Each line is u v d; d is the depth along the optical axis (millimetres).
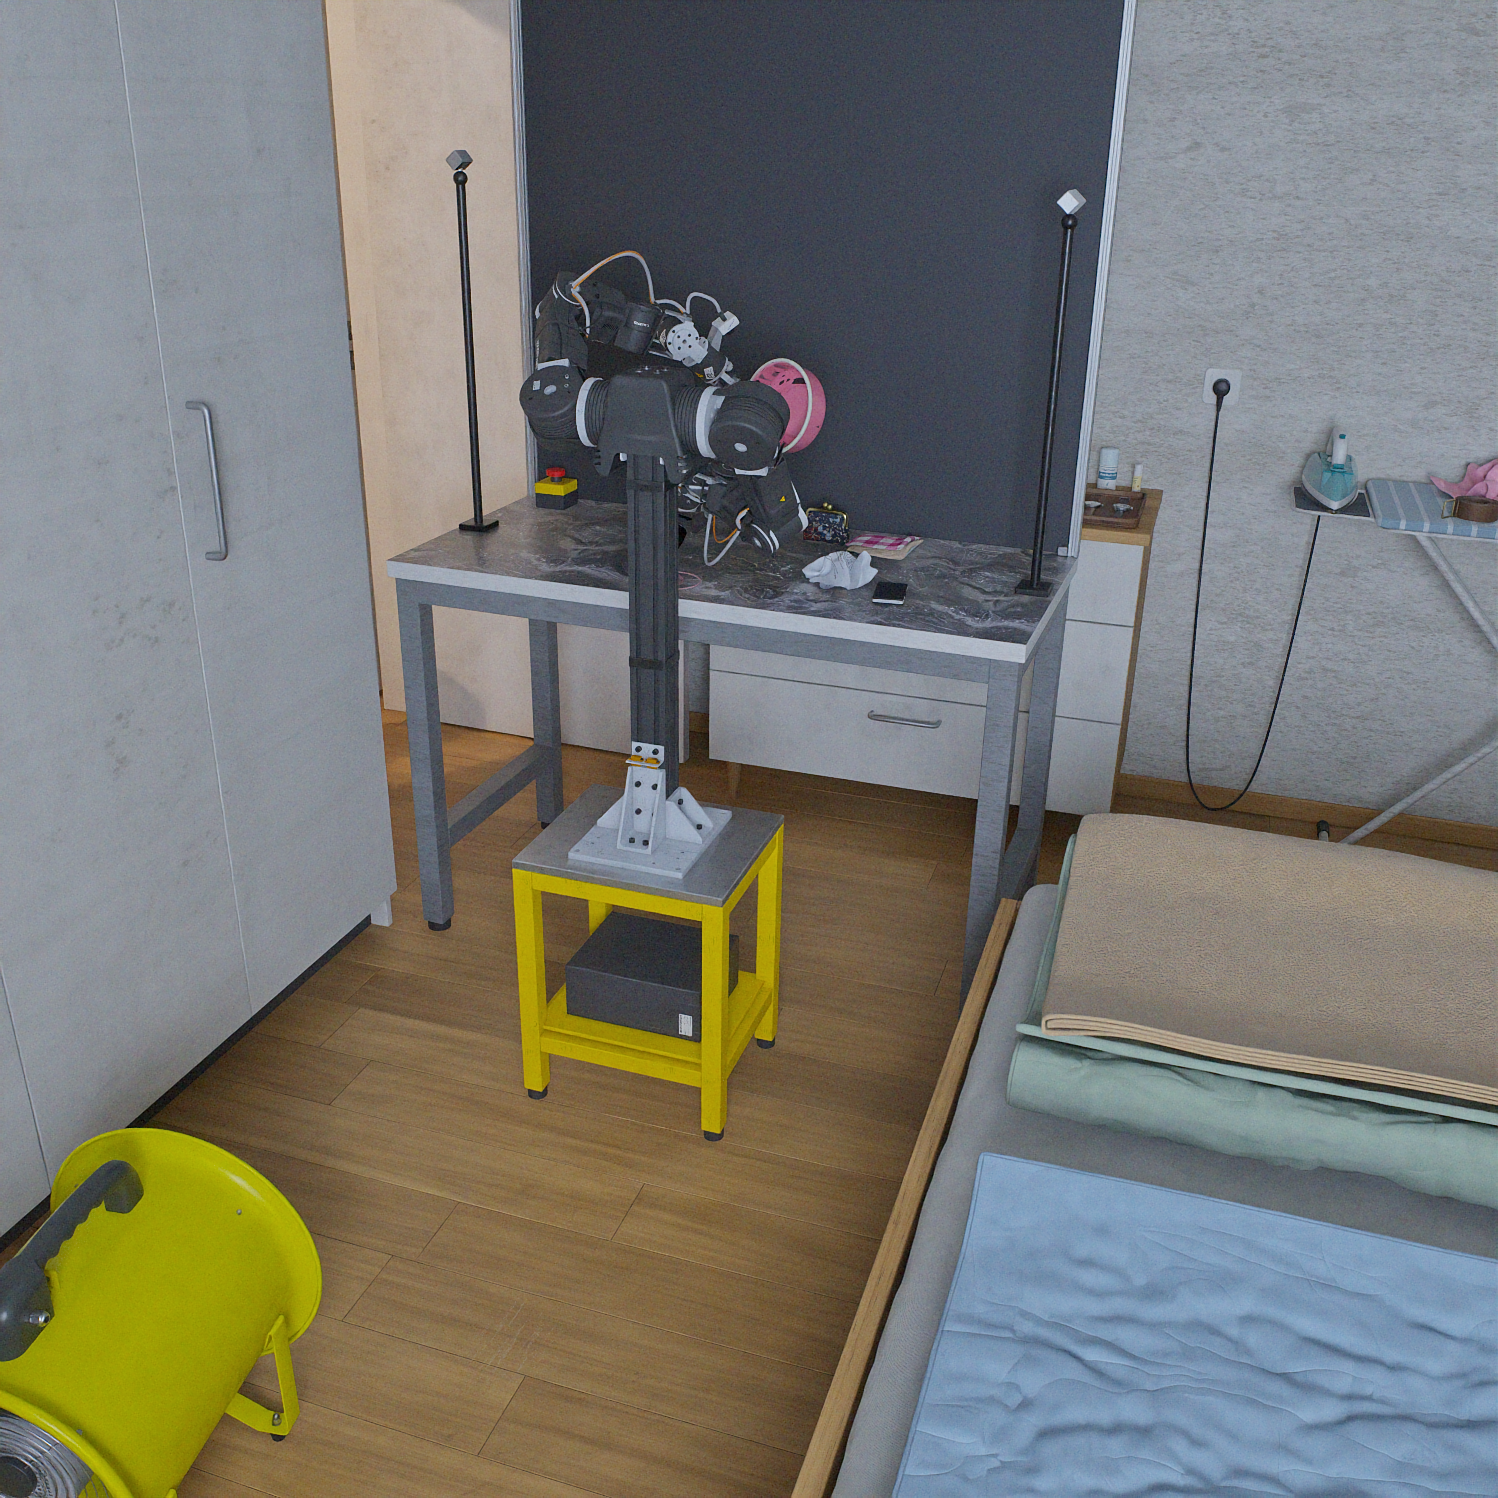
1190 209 3165
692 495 2434
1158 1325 1285
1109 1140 1677
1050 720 2922
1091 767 3269
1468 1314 1274
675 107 2784
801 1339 2028
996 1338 1274
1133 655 3313
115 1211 1676
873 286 2781
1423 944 1854
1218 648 3510
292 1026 2703
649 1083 2567
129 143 1995
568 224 2949
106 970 2196
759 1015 2551
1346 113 2999
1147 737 3652
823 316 2837
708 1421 1895
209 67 2124
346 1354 1984
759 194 2791
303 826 2654
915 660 2426
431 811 2915
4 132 1789
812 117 2702
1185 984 1760
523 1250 2179
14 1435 1497
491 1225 2227
